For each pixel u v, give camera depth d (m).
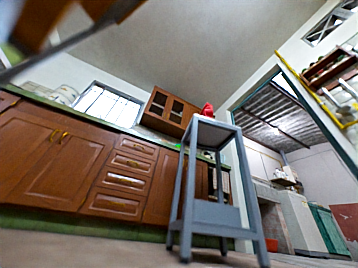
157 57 2.048
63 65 2.017
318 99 1.099
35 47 0.344
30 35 0.322
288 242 1.872
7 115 0.953
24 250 0.398
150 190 1.156
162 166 1.336
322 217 2.627
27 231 0.748
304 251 1.840
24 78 1.657
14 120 0.962
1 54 2.262
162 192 1.197
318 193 3.262
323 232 2.458
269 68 1.812
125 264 0.398
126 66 2.222
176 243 1.099
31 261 0.320
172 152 1.474
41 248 0.444
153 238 1.042
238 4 1.487
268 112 2.912
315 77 1.136
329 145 3.403
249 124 3.425
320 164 3.427
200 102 2.660
